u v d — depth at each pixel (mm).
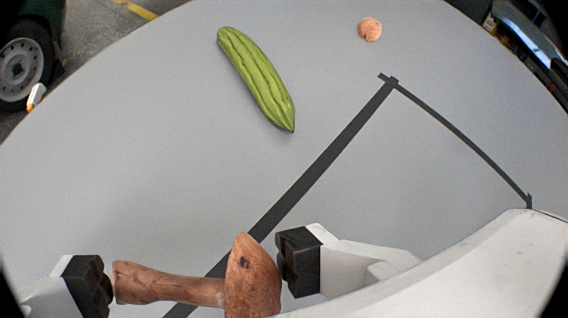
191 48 332
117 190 224
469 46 467
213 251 211
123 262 72
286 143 272
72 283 53
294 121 264
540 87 485
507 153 314
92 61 308
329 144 277
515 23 631
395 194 257
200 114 278
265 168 255
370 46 381
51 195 206
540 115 403
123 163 239
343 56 356
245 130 274
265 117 285
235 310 58
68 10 1720
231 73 313
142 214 217
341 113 301
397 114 313
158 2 1734
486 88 390
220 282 75
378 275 55
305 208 240
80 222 201
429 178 271
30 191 202
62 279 51
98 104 271
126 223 210
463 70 402
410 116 315
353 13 432
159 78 299
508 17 649
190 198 231
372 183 260
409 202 254
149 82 295
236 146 263
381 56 371
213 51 332
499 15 664
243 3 406
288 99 262
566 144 381
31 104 394
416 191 261
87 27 1546
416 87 347
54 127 247
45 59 1054
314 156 268
